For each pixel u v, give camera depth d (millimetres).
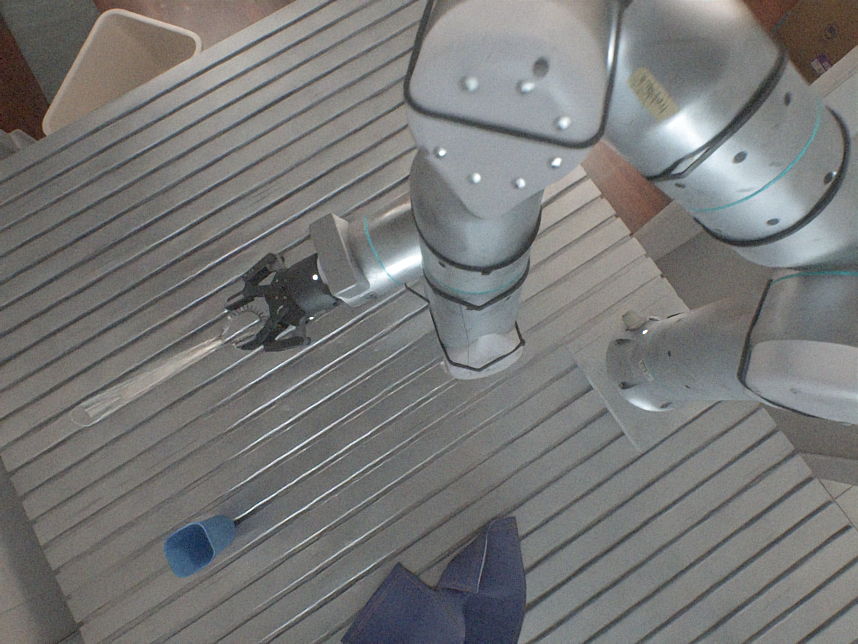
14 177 875
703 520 753
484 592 710
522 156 239
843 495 1465
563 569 737
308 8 924
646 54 270
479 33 195
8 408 788
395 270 549
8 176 866
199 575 739
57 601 858
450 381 803
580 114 210
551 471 764
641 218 1634
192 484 776
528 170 247
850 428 1029
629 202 1645
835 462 1111
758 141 286
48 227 847
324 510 756
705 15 261
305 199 852
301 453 772
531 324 808
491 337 518
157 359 802
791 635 718
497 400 785
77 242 840
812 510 751
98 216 849
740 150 289
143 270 830
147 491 763
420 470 774
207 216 854
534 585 733
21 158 871
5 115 1723
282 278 620
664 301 797
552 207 846
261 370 797
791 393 399
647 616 724
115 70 1293
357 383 804
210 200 853
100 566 743
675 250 1225
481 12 200
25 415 786
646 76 273
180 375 796
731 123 277
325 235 541
